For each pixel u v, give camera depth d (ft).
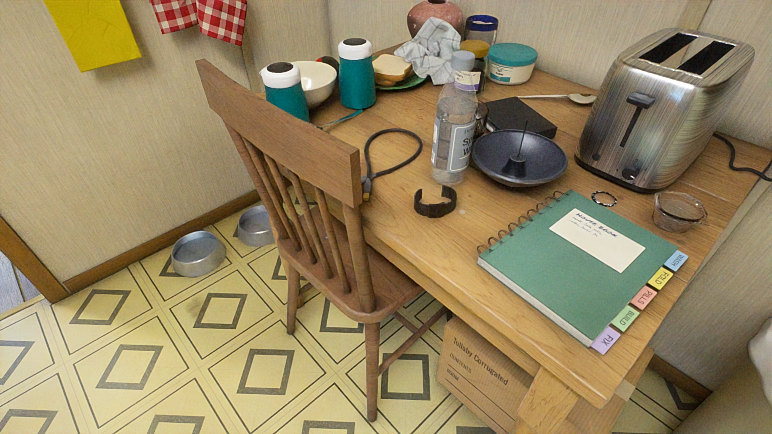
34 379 4.043
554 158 2.309
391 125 2.813
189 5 3.988
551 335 1.623
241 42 4.280
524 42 3.499
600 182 2.341
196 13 4.079
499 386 3.227
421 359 4.186
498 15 3.559
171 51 4.255
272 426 3.713
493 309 1.713
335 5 5.099
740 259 3.048
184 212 5.311
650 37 2.295
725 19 2.484
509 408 3.282
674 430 3.519
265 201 3.086
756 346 2.474
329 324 4.491
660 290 1.782
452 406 3.839
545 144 2.379
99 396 3.918
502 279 1.798
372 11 4.671
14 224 4.070
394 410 3.814
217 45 4.541
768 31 2.371
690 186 2.312
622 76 2.049
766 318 3.106
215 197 5.519
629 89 2.041
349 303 2.919
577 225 1.989
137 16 3.902
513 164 2.273
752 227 2.893
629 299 1.673
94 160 4.274
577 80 3.318
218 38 4.064
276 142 2.053
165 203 5.065
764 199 2.764
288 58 5.222
